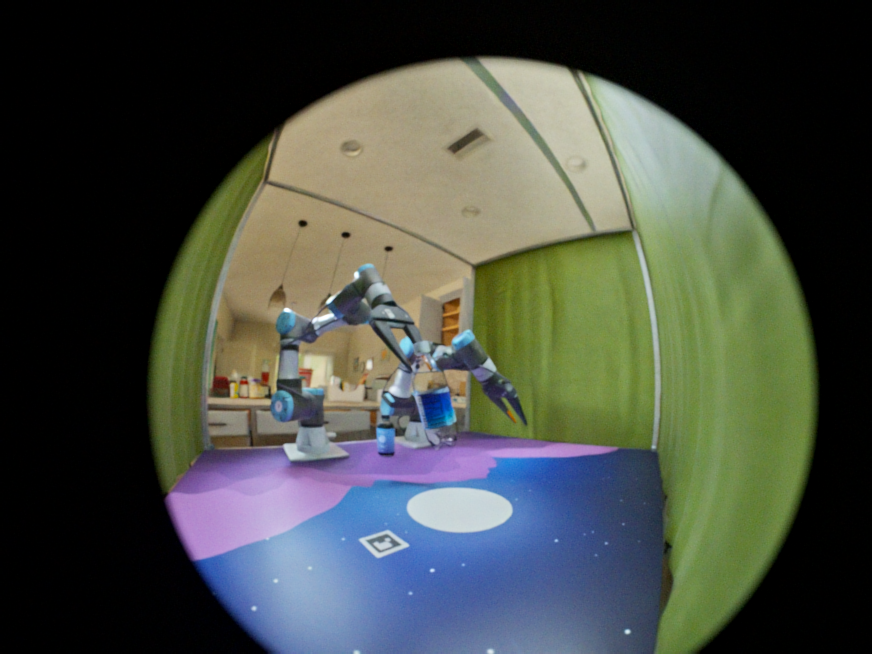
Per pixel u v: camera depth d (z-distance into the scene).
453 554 0.274
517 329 1.289
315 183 1.125
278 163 0.757
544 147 0.502
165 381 0.179
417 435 1.002
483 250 2.639
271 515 0.254
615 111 0.177
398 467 0.656
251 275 2.173
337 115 0.585
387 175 1.279
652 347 0.858
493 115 0.780
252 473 0.378
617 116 0.182
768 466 0.053
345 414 1.490
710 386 0.172
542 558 0.262
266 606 0.097
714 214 0.072
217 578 0.090
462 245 2.526
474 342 0.666
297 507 0.310
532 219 1.959
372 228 2.001
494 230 2.207
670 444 0.426
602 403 1.008
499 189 1.554
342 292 0.514
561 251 1.115
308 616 0.111
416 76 0.457
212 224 0.223
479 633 0.138
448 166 1.269
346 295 0.526
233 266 1.770
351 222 1.814
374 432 2.064
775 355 0.052
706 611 0.057
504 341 1.334
